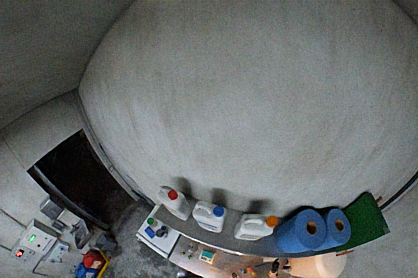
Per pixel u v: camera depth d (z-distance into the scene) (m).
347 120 0.134
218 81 0.220
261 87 0.196
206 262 0.670
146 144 0.474
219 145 0.319
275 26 0.112
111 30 0.175
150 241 0.824
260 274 0.494
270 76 0.176
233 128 0.273
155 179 0.707
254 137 0.266
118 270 0.579
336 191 0.239
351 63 0.070
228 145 0.308
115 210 1.652
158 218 0.481
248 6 0.101
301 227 0.258
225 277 0.521
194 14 0.136
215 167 0.381
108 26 0.153
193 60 0.207
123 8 0.110
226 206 0.546
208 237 0.412
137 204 1.940
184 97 0.270
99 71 0.323
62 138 0.538
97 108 0.552
